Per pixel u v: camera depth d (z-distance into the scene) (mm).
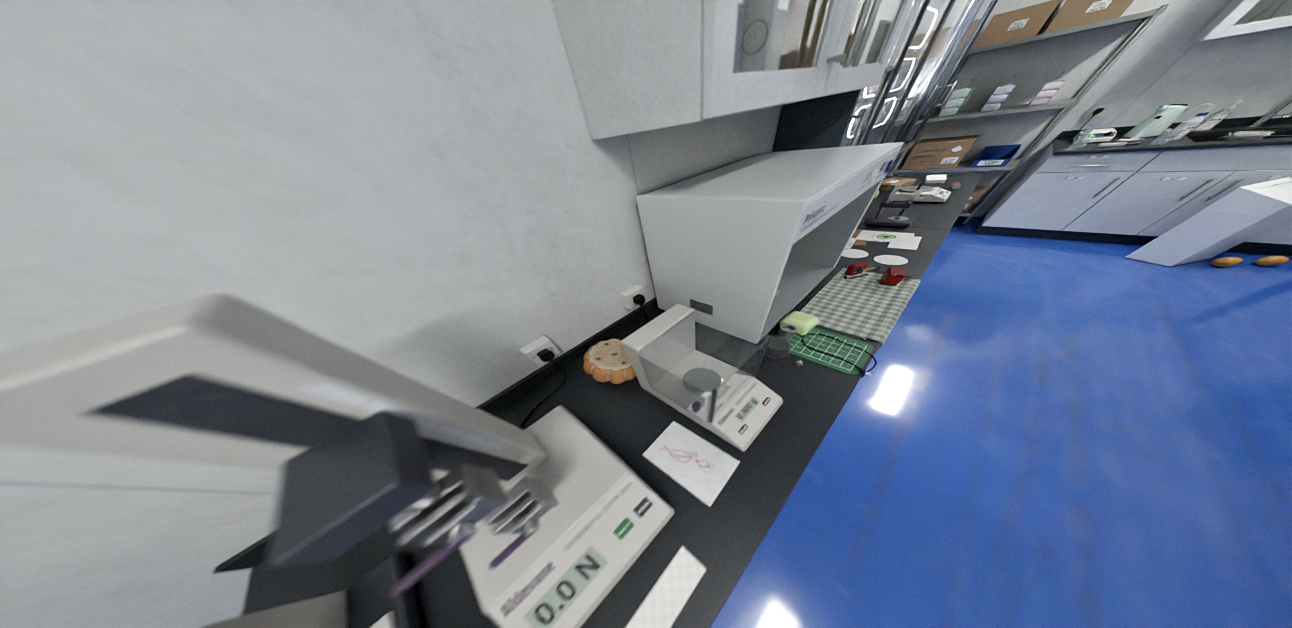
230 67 274
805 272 1077
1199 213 1659
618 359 748
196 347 162
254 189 320
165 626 502
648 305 1025
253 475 471
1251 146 1549
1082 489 970
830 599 850
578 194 606
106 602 427
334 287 413
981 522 940
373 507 189
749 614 850
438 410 315
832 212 598
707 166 856
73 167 249
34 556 354
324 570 515
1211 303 1524
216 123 284
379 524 201
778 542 979
